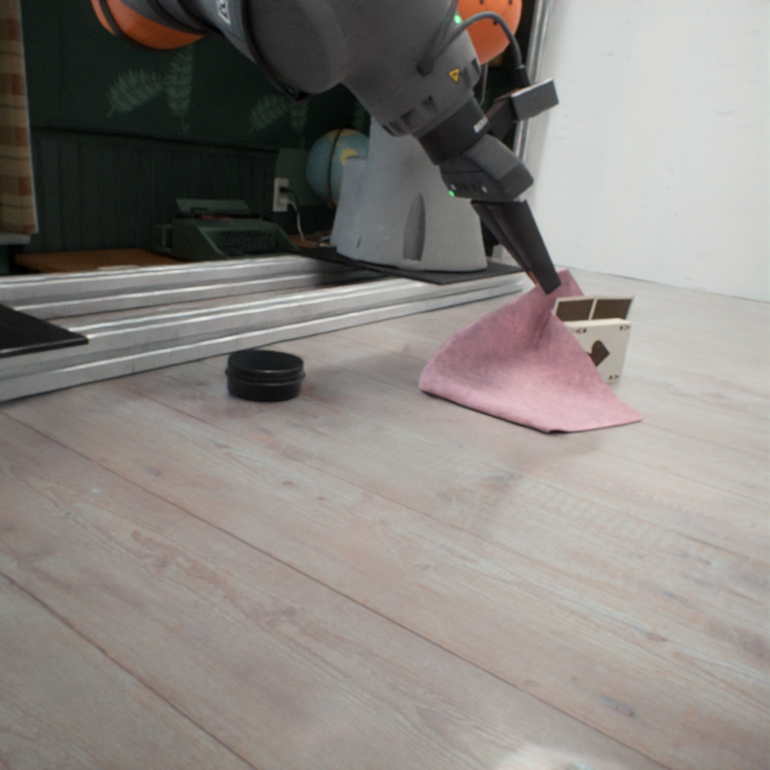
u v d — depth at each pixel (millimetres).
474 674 289
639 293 1346
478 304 1068
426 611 326
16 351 486
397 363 715
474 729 260
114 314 786
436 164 614
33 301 725
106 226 1968
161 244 1935
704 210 1434
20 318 560
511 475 481
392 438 522
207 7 609
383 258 1024
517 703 275
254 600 320
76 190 1870
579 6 1498
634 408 653
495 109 613
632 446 558
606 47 1487
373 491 437
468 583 351
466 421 573
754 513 463
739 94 1359
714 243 1437
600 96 1514
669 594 360
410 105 561
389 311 901
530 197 1646
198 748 240
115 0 763
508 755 250
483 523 412
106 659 275
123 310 807
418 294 948
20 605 300
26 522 363
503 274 1098
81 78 1806
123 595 314
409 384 652
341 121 2653
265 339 723
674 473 514
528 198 1651
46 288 725
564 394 658
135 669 272
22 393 522
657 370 797
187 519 382
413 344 795
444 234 1024
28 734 238
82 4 1759
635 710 278
